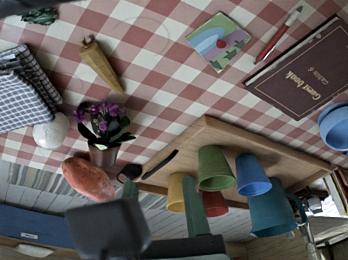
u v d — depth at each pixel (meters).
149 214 2.752
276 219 0.675
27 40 0.404
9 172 2.006
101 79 0.482
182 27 0.411
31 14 0.347
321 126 0.573
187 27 0.411
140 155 0.669
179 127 0.597
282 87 0.492
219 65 0.466
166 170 0.718
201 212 0.216
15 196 2.358
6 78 0.371
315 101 0.525
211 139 0.627
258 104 0.555
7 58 0.395
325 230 4.132
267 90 0.496
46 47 0.420
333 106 0.569
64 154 0.650
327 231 4.227
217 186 0.625
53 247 2.304
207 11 0.390
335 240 5.150
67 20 0.385
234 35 0.419
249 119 0.589
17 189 2.248
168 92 0.517
